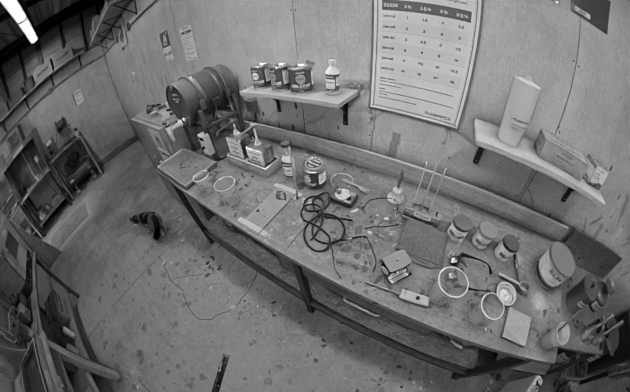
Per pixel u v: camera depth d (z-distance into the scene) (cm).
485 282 64.9
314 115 117.7
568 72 35.7
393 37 70.0
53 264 161.3
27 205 169.9
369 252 79.8
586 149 44.0
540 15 30.8
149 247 191.3
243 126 139.7
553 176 47.8
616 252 40.1
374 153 107.9
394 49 73.1
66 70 184.7
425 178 99.0
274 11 85.6
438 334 108.1
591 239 52.7
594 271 54.4
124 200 249.2
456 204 93.2
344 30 78.2
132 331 126.9
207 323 140.1
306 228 89.8
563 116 46.7
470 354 94.4
